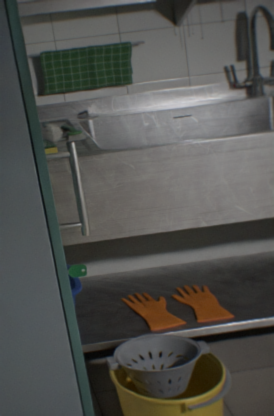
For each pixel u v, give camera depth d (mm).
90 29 2914
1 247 1251
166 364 2524
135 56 2966
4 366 1325
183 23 2943
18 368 1330
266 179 2540
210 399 2228
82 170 2463
